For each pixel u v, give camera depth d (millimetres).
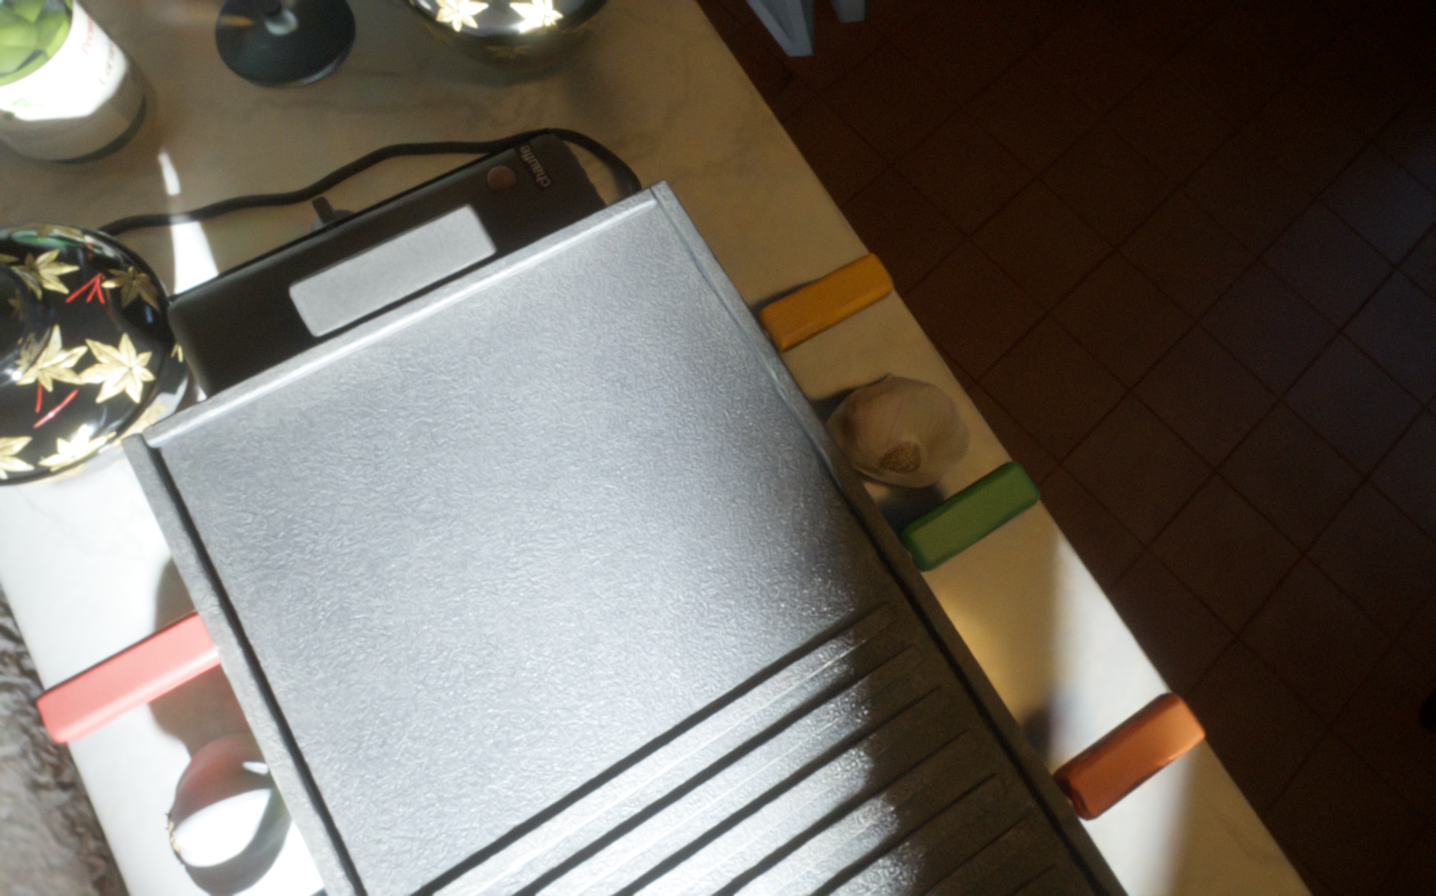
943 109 1501
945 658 293
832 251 442
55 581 366
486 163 353
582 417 304
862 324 433
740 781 275
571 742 275
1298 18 1631
